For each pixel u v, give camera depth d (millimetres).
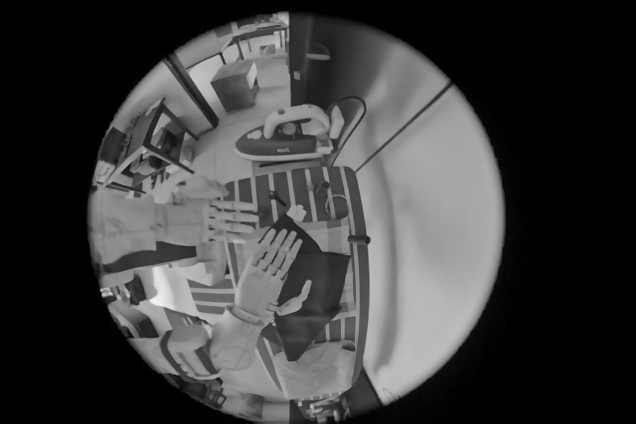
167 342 100
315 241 324
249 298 210
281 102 1231
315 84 711
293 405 486
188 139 1200
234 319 173
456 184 132
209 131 1204
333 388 241
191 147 1192
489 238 65
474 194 95
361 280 320
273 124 243
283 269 266
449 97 69
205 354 121
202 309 1072
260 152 309
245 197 331
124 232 71
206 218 202
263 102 1231
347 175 337
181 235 161
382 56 142
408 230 291
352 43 189
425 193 218
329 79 491
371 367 374
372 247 497
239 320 174
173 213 148
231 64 762
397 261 341
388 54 121
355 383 345
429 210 213
